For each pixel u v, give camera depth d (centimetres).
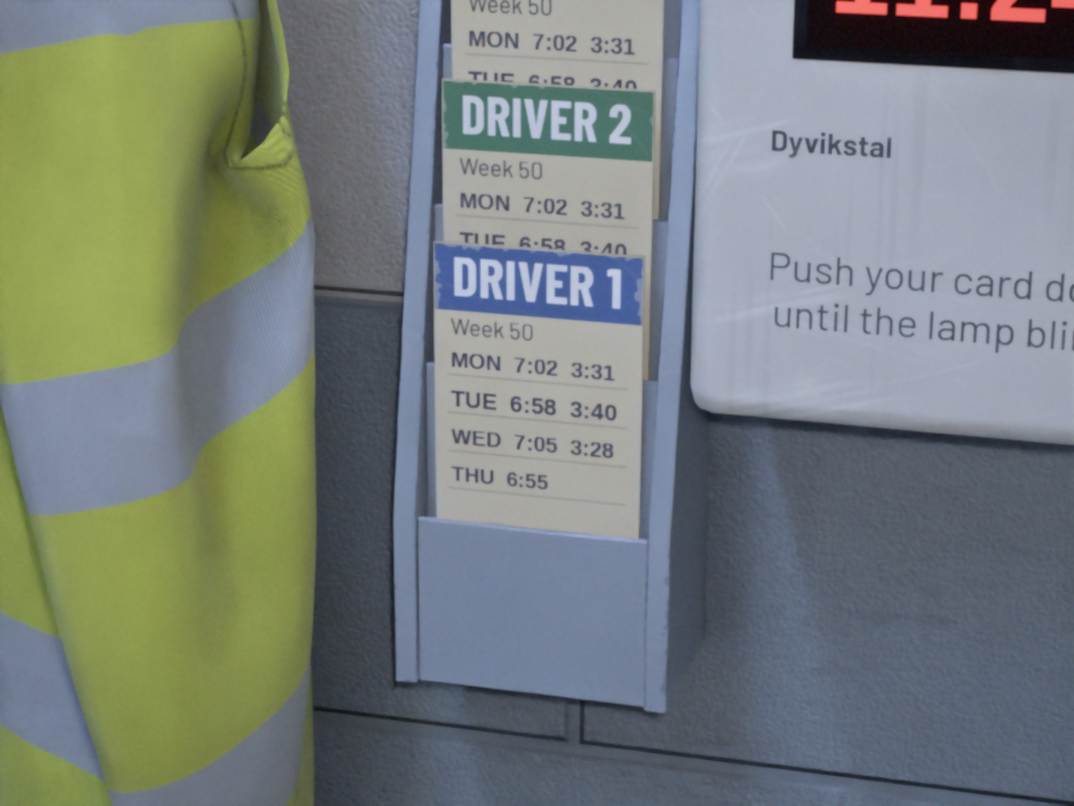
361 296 104.7
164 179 89.0
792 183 86.2
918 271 86.0
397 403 105.8
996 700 102.7
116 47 88.0
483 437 98.0
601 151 94.4
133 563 91.4
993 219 84.7
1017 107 83.3
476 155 95.8
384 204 103.1
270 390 94.1
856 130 85.0
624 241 95.3
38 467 90.5
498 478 98.4
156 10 88.9
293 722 98.7
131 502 90.7
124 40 88.1
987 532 100.5
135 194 88.4
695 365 89.6
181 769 94.9
